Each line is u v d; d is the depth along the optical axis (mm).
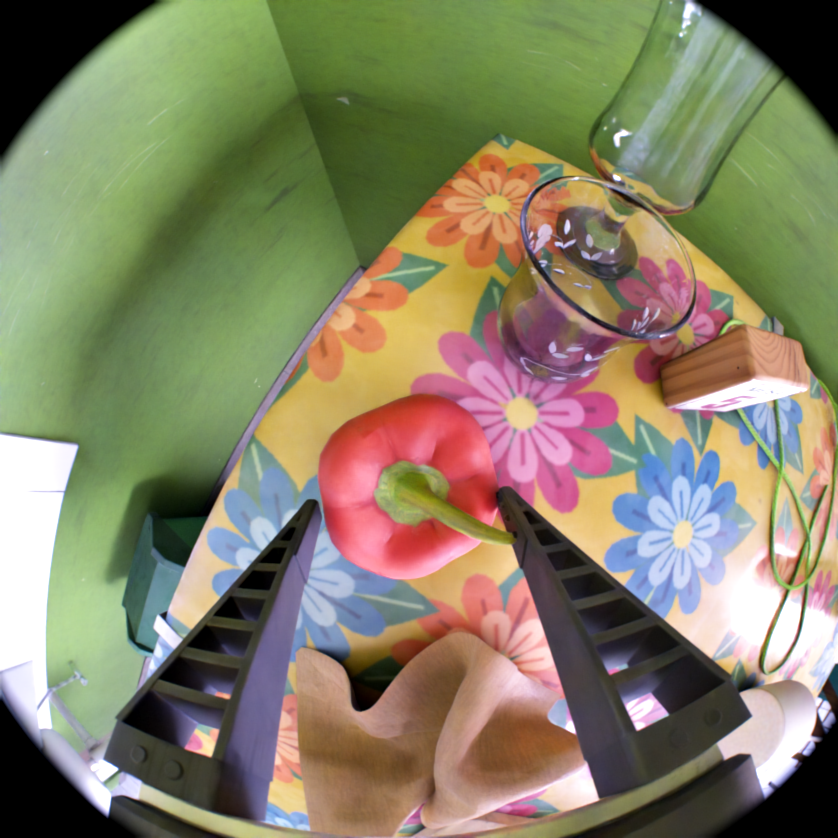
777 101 72
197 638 63
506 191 220
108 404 402
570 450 192
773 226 179
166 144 247
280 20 197
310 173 526
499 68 219
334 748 149
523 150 227
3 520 218
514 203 218
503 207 217
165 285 405
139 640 460
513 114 274
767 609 166
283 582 88
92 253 252
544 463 192
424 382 200
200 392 630
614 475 189
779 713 92
